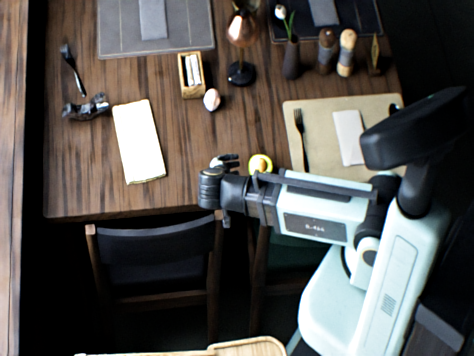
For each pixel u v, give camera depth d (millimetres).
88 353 3139
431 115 1345
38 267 2811
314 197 1941
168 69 2725
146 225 2814
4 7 2736
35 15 3102
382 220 1841
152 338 3145
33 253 2716
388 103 2588
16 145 2472
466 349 2188
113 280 2733
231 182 2050
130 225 2820
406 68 3626
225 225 2147
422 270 1558
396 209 1522
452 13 3757
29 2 2753
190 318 3169
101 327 3183
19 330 2201
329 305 1969
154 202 2499
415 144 1349
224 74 2697
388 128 1367
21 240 2325
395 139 1356
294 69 2633
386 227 1566
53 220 2514
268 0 2824
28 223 2647
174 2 2852
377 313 1745
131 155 2572
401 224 1523
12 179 2418
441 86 3567
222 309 3174
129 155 2572
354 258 1955
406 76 3606
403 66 3632
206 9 2826
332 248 2041
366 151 1411
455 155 3397
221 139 2582
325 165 2501
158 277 2725
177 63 2734
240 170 2524
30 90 2863
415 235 1512
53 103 2701
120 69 2742
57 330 3193
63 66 2768
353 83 2641
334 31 2740
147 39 2779
